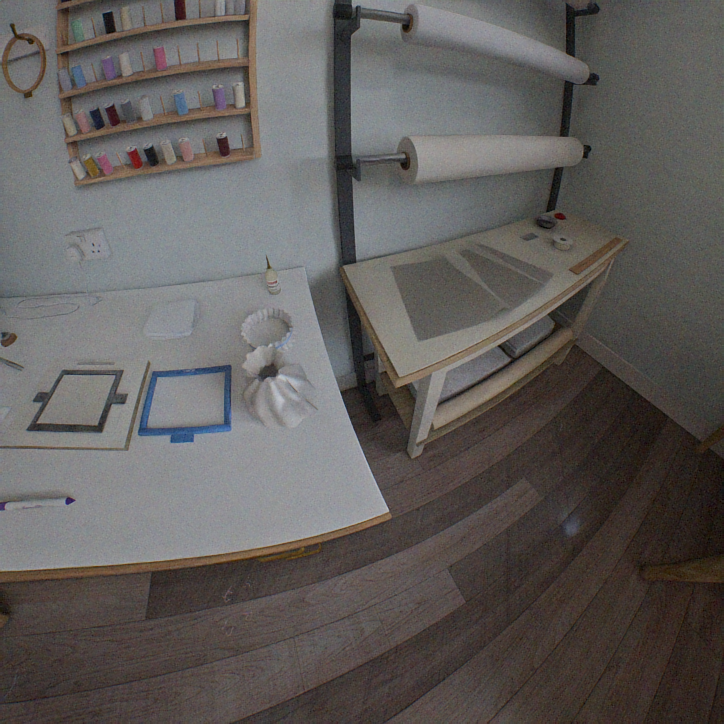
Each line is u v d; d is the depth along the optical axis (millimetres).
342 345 948
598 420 719
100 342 337
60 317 340
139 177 497
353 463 261
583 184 1160
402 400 820
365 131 727
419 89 753
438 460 708
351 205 745
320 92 643
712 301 536
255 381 295
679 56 593
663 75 682
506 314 567
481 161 676
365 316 584
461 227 1001
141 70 426
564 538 318
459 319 564
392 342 503
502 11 781
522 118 970
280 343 457
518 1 795
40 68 251
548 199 1225
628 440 571
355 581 275
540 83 961
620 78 873
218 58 478
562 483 511
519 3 799
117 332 383
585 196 1155
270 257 720
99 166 432
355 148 731
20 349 205
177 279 609
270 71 573
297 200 706
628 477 428
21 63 234
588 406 805
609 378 912
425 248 880
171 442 217
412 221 892
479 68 816
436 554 356
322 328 880
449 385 798
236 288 631
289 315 561
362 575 294
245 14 466
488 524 433
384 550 376
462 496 552
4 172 266
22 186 307
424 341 505
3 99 226
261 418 270
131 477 141
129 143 462
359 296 645
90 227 449
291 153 661
